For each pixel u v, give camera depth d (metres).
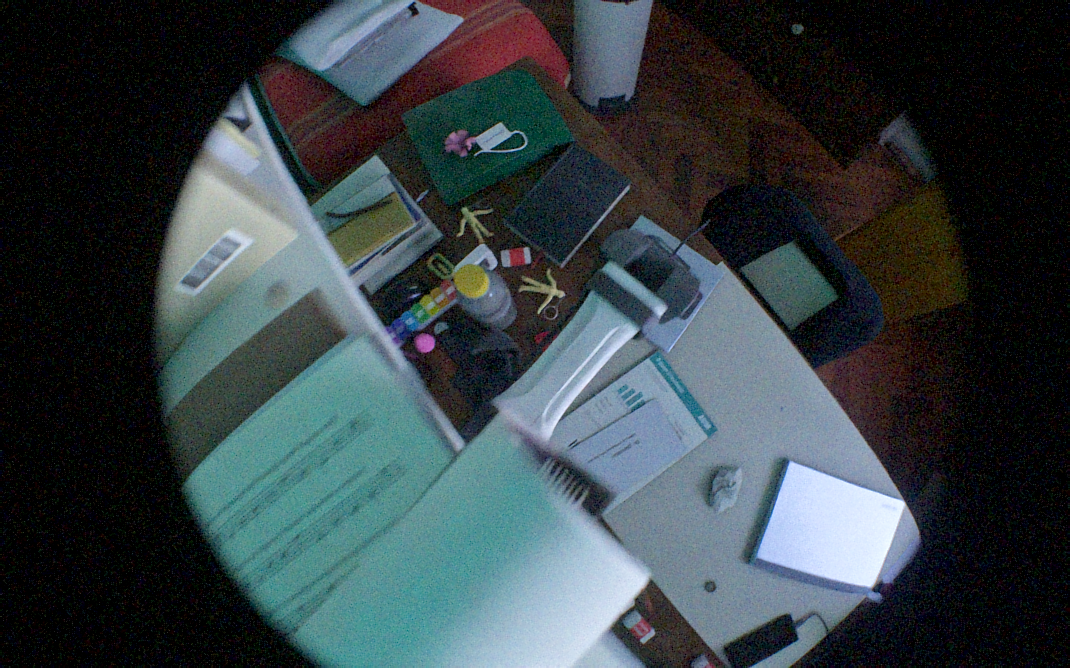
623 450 0.695
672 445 0.695
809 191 1.573
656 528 0.680
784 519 0.662
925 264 0.877
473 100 0.771
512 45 1.112
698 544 0.674
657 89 1.663
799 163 1.596
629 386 0.717
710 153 1.605
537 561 0.122
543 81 0.840
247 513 0.198
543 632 0.119
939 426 1.396
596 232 0.776
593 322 0.302
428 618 0.117
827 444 0.698
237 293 0.271
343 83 0.996
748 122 1.632
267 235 0.255
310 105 1.056
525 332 0.745
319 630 0.127
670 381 0.717
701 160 1.599
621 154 0.805
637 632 0.638
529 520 0.126
